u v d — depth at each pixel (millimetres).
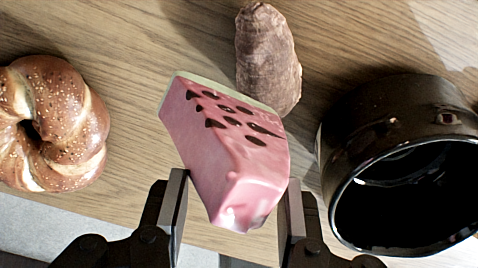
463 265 492
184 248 1654
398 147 269
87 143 320
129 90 333
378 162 372
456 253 477
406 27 310
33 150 335
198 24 303
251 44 267
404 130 278
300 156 381
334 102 348
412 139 268
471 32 314
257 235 443
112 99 337
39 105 297
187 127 207
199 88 225
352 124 304
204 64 322
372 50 321
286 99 295
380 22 307
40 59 298
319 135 342
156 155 374
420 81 309
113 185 393
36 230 1563
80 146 320
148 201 178
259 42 265
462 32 314
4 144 324
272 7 272
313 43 315
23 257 1646
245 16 265
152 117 349
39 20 296
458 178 354
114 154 371
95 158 344
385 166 375
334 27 308
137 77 327
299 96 306
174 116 220
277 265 475
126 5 292
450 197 354
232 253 459
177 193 177
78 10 293
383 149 273
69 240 1603
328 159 313
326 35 312
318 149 343
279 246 184
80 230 1571
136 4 292
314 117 356
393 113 288
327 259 154
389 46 319
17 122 320
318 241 161
